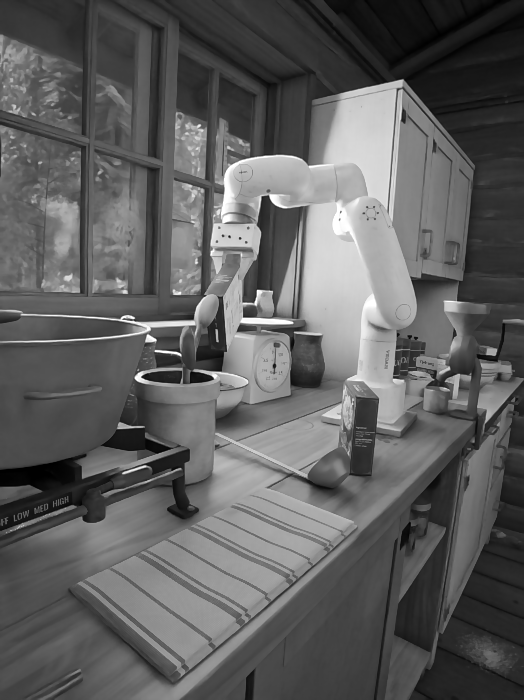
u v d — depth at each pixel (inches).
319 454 31.23
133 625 14.13
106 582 16.13
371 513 23.07
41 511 15.61
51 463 18.20
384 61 80.42
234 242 35.28
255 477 26.87
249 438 33.80
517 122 76.12
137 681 12.36
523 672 53.09
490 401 57.87
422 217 60.18
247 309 53.38
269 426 36.96
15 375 14.87
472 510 57.55
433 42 77.08
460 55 80.23
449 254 73.26
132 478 17.72
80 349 15.91
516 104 75.52
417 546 45.07
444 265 71.65
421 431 37.66
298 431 36.10
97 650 13.36
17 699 11.46
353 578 24.61
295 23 53.19
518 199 76.79
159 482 19.08
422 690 50.34
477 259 81.86
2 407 15.16
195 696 12.32
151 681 12.40
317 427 37.42
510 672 53.09
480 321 41.02
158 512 22.07
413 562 42.27
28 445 16.20
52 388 15.80
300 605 16.91
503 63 76.25
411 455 31.84
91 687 12.04
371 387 37.56
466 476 49.11
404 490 26.06
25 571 16.85
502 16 70.46
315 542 19.59
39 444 16.43
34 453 16.48
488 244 80.84
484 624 61.52
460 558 55.46
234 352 44.95
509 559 77.92
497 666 54.03
